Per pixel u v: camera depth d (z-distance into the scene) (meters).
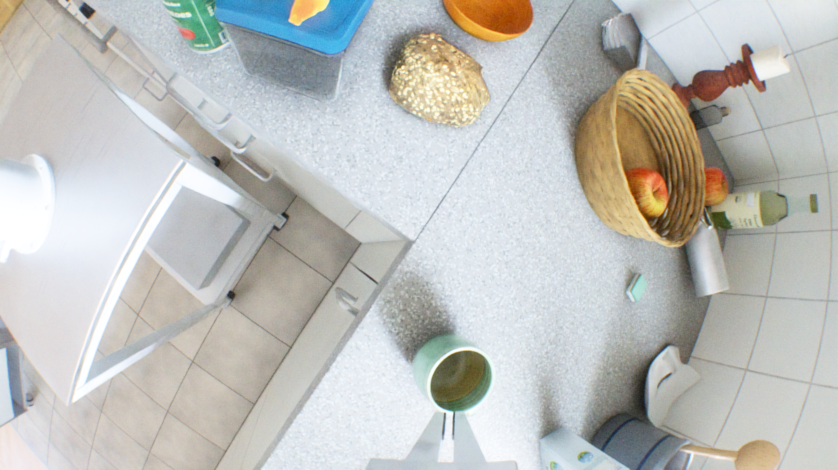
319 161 0.316
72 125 0.236
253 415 0.874
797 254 0.318
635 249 0.423
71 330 0.231
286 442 0.295
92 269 0.246
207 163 0.909
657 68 0.473
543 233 0.378
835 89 0.165
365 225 0.639
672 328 0.451
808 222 0.307
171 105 1.043
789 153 0.358
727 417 0.321
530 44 0.388
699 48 0.393
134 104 0.487
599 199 0.372
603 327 0.402
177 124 1.052
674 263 0.453
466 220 0.353
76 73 0.234
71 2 0.461
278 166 0.678
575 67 0.408
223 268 0.899
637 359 0.423
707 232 0.405
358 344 0.320
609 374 0.406
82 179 0.243
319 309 1.024
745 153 0.472
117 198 0.258
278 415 0.505
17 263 0.204
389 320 0.328
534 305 0.372
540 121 0.384
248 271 1.118
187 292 1.051
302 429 0.300
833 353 0.167
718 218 0.458
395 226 0.334
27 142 0.210
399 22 0.342
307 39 0.204
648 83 0.357
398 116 0.338
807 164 0.324
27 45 0.720
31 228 0.202
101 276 0.249
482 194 0.359
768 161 0.425
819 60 0.170
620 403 0.414
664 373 0.431
